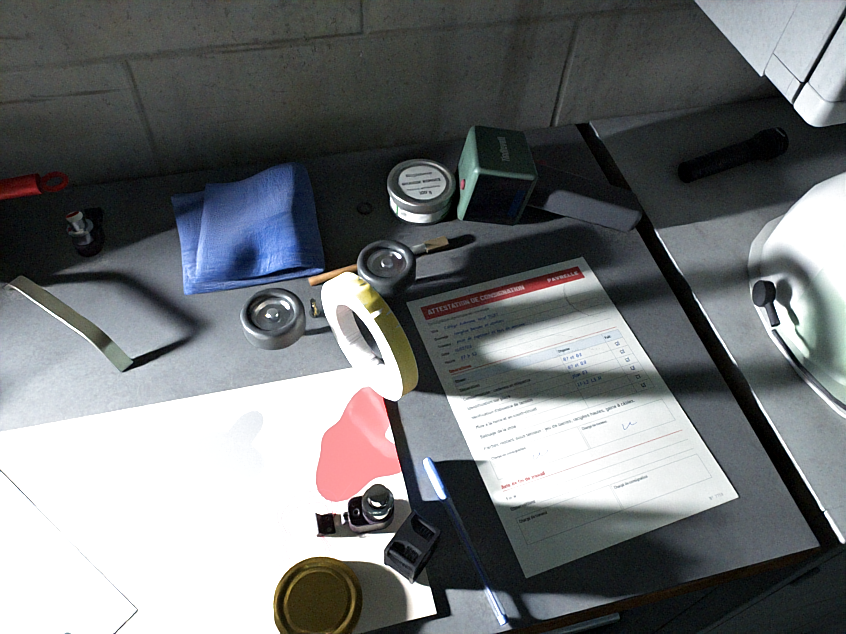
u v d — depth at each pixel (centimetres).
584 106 90.4
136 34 68.3
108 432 61.4
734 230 81.2
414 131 86.7
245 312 64.8
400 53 77.4
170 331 68.5
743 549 58.5
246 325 64.0
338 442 62.1
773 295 69.7
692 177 84.1
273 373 66.3
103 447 60.6
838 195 68.6
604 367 68.7
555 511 59.6
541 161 80.5
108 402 63.5
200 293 71.5
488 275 75.1
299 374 66.4
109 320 68.9
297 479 59.8
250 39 71.7
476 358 68.5
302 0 69.8
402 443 62.7
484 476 61.1
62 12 64.9
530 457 62.5
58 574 54.0
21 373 64.8
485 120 88.1
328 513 57.9
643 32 83.4
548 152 87.8
